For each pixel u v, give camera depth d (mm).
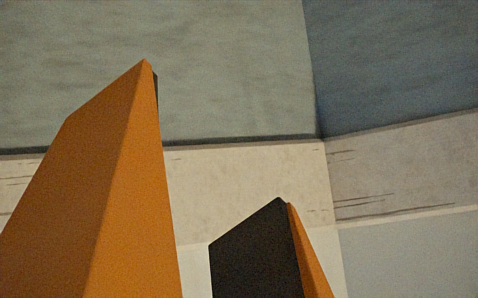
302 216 478
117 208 122
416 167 468
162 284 118
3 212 377
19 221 141
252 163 463
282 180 473
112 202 122
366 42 489
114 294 106
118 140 140
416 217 471
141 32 440
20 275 120
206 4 468
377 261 490
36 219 136
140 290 112
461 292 464
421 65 472
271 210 183
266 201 465
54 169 151
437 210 463
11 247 133
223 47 471
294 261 170
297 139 493
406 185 472
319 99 506
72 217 125
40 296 109
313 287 165
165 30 449
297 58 502
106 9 430
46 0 411
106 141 144
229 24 475
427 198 466
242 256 179
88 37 422
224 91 467
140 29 440
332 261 497
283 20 499
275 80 489
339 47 498
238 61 475
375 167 481
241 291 172
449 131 458
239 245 182
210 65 464
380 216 480
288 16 502
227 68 470
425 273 475
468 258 462
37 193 147
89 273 105
